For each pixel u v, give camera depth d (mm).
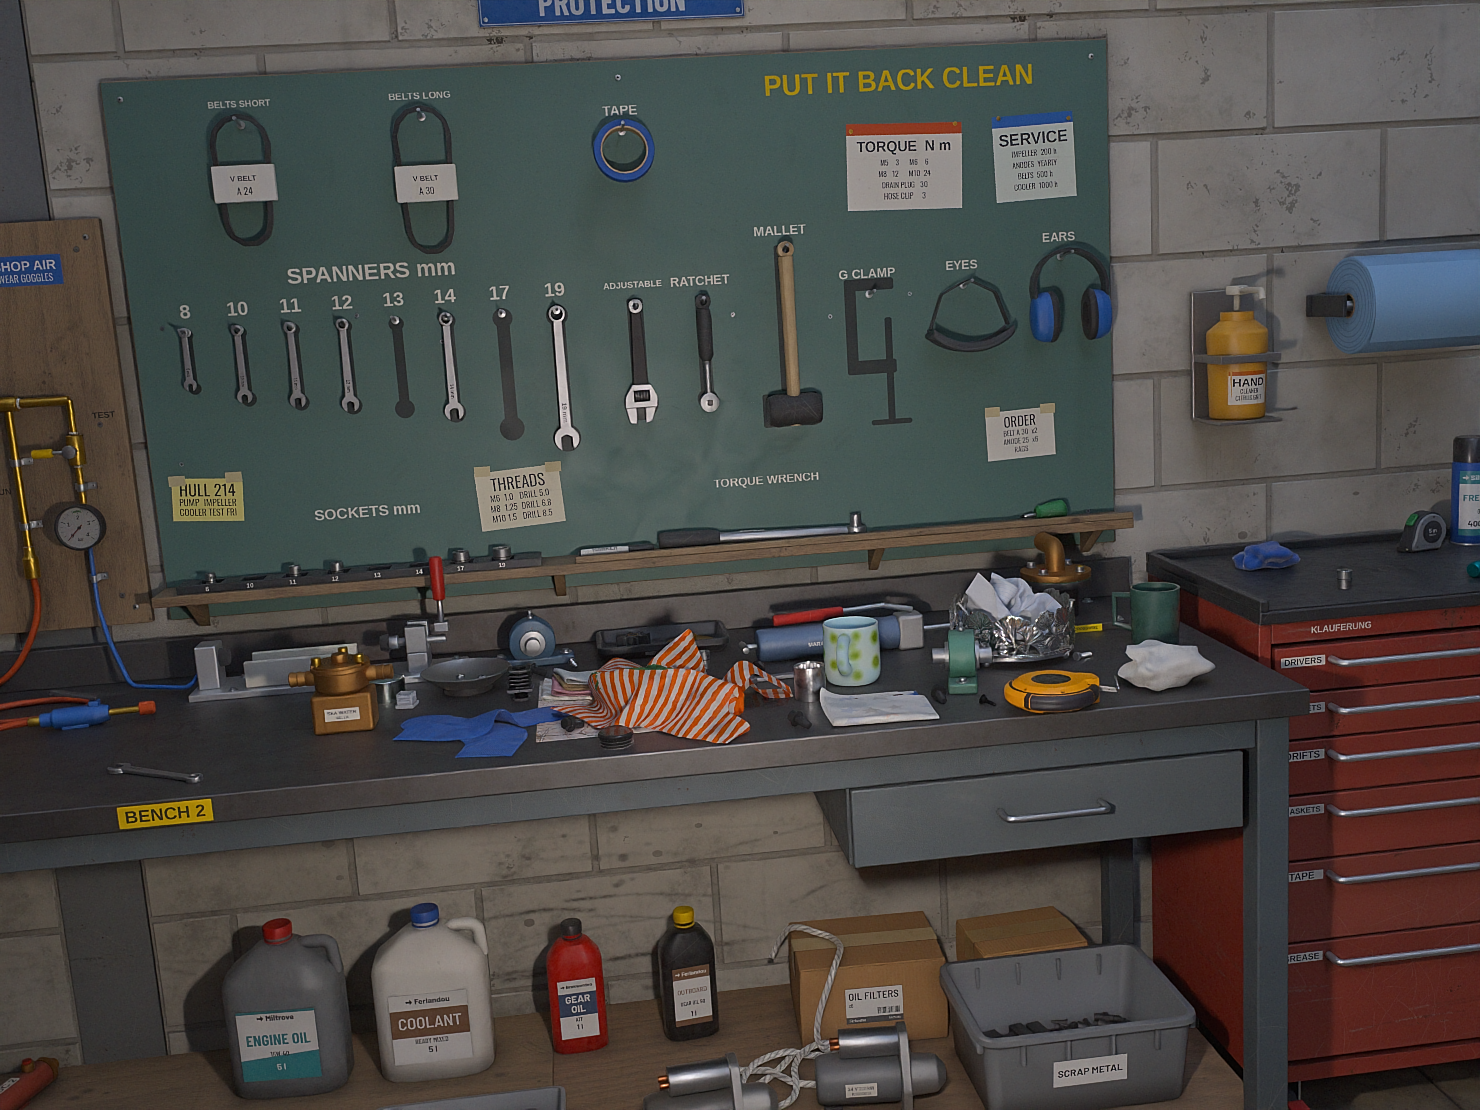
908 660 2372
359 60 2462
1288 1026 2425
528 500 2599
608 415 2592
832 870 2811
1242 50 2645
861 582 2680
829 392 2634
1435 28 2683
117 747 2155
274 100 2436
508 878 2733
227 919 2679
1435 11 2678
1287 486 2796
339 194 2474
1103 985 2523
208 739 2168
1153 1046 2275
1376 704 2347
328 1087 2478
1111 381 2696
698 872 2777
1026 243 2634
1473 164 2735
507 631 2614
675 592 2681
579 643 2628
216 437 2515
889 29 2562
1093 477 2722
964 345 2583
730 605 2657
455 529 2592
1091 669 2253
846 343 2623
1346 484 2810
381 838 2690
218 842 1950
